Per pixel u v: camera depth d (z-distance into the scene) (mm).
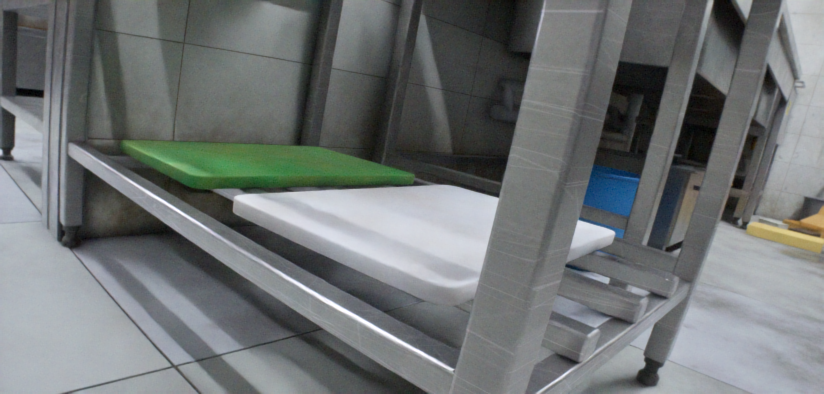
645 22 1098
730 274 1377
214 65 949
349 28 1153
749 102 566
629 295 454
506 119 1639
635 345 797
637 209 873
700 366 747
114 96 832
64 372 488
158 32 852
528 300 239
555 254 241
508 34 1609
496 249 248
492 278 251
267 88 1050
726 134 586
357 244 424
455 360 288
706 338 867
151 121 894
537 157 231
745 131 578
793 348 873
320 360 614
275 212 482
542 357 713
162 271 792
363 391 562
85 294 664
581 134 222
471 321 261
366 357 641
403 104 1269
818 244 1997
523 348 250
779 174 2990
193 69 921
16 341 523
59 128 782
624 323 447
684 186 1383
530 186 234
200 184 593
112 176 620
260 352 607
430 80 1408
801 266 1656
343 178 755
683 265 629
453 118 1533
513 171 240
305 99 1129
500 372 250
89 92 799
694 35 788
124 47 819
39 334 546
